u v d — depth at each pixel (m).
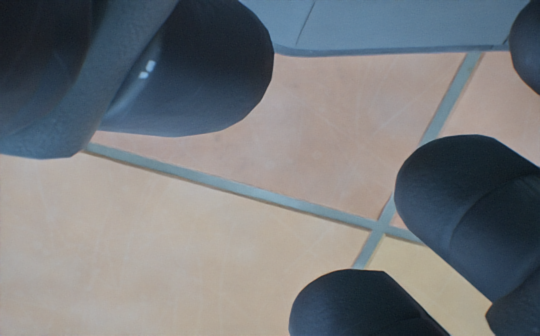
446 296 0.521
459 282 0.516
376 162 0.479
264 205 0.492
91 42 0.057
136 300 0.522
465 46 0.269
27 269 0.512
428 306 0.524
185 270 0.512
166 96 0.068
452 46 0.269
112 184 0.486
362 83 0.458
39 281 0.516
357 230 0.499
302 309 0.089
